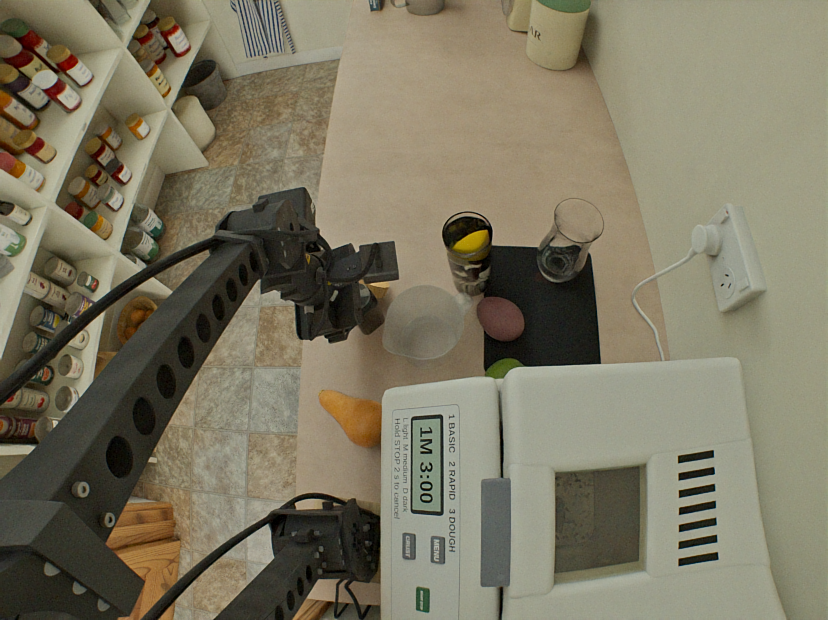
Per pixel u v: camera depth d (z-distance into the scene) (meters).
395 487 0.392
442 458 0.371
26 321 1.158
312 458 0.618
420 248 0.711
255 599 0.250
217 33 1.859
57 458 0.122
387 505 0.393
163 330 0.206
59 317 1.222
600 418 0.319
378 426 0.570
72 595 0.092
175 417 1.571
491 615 0.307
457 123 0.794
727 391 0.314
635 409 0.319
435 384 0.400
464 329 0.663
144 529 1.232
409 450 0.394
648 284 0.662
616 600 0.271
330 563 0.380
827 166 0.293
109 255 1.316
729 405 0.310
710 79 0.426
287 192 0.471
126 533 1.135
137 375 0.168
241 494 1.462
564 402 0.326
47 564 0.088
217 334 0.255
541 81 0.824
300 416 0.639
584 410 0.323
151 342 0.195
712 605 0.260
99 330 1.235
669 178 0.583
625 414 0.318
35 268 1.193
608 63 0.738
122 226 1.351
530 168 0.748
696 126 0.477
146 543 1.251
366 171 0.771
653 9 0.527
